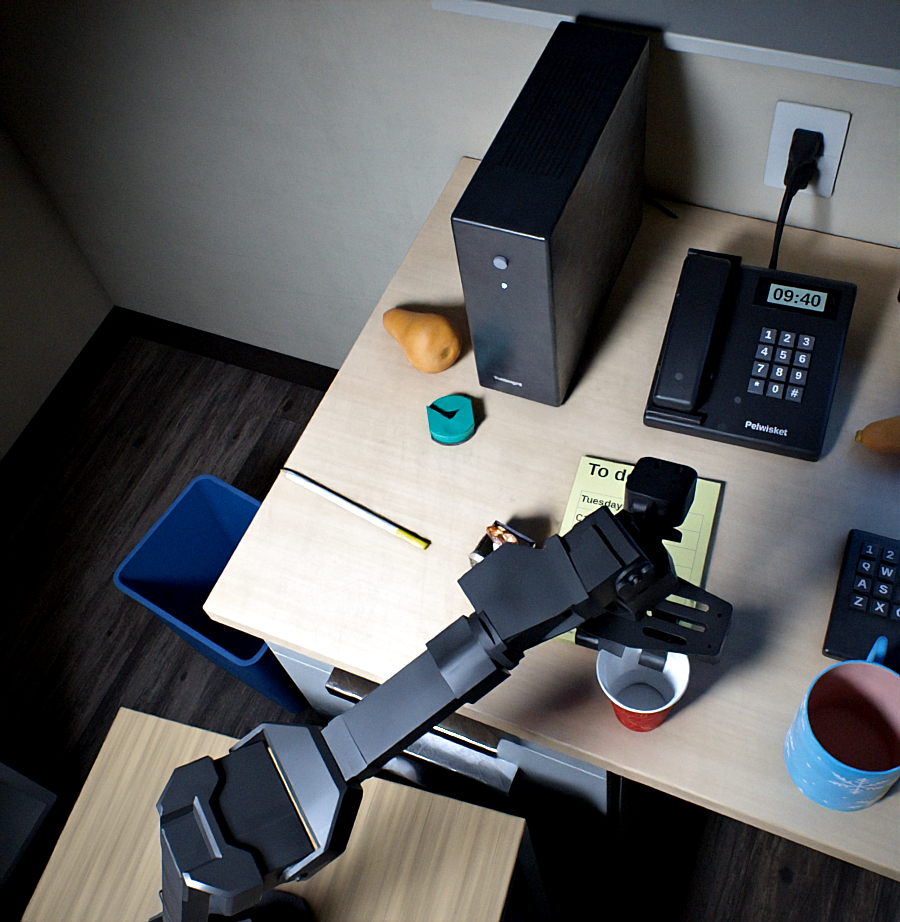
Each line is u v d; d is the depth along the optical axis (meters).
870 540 1.058
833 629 1.014
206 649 1.704
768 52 1.097
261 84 1.485
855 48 1.081
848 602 1.027
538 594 0.692
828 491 1.110
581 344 1.205
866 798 0.903
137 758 1.172
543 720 1.015
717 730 0.992
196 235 1.881
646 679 1.015
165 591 1.756
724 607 0.774
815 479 1.119
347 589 1.112
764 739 0.983
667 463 0.815
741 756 0.977
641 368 1.219
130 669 1.900
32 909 1.098
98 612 1.968
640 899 1.606
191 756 1.166
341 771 0.715
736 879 1.605
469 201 1.001
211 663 1.889
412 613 1.090
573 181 1.000
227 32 1.427
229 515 1.796
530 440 1.185
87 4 1.492
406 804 1.112
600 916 1.599
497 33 1.248
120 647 1.925
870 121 1.146
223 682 1.867
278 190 1.674
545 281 1.016
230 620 1.115
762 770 0.968
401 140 1.466
